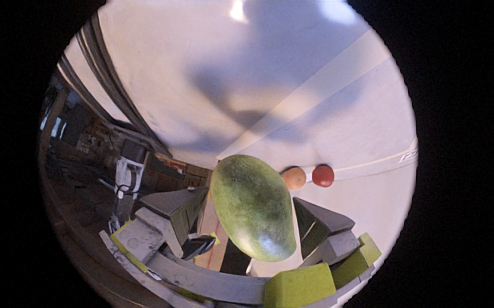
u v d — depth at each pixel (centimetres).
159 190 508.3
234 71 7.0
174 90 9.8
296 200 7.7
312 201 44.0
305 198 49.4
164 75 7.7
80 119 149.0
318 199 40.4
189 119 15.5
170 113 14.6
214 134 19.0
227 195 7.8
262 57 5.3
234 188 7.7
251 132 15.6
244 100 9.9
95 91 7.7
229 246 222.1
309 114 8.8
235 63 6.2
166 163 286.4
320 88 5.6
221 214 8.1
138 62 5.7
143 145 26.6
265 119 11.9
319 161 19.1
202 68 7.0
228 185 7.9
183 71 7.4
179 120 16.3
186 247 10.4
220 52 5.5
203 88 9.3
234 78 7.6
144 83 8.6
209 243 12.2
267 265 46.8
